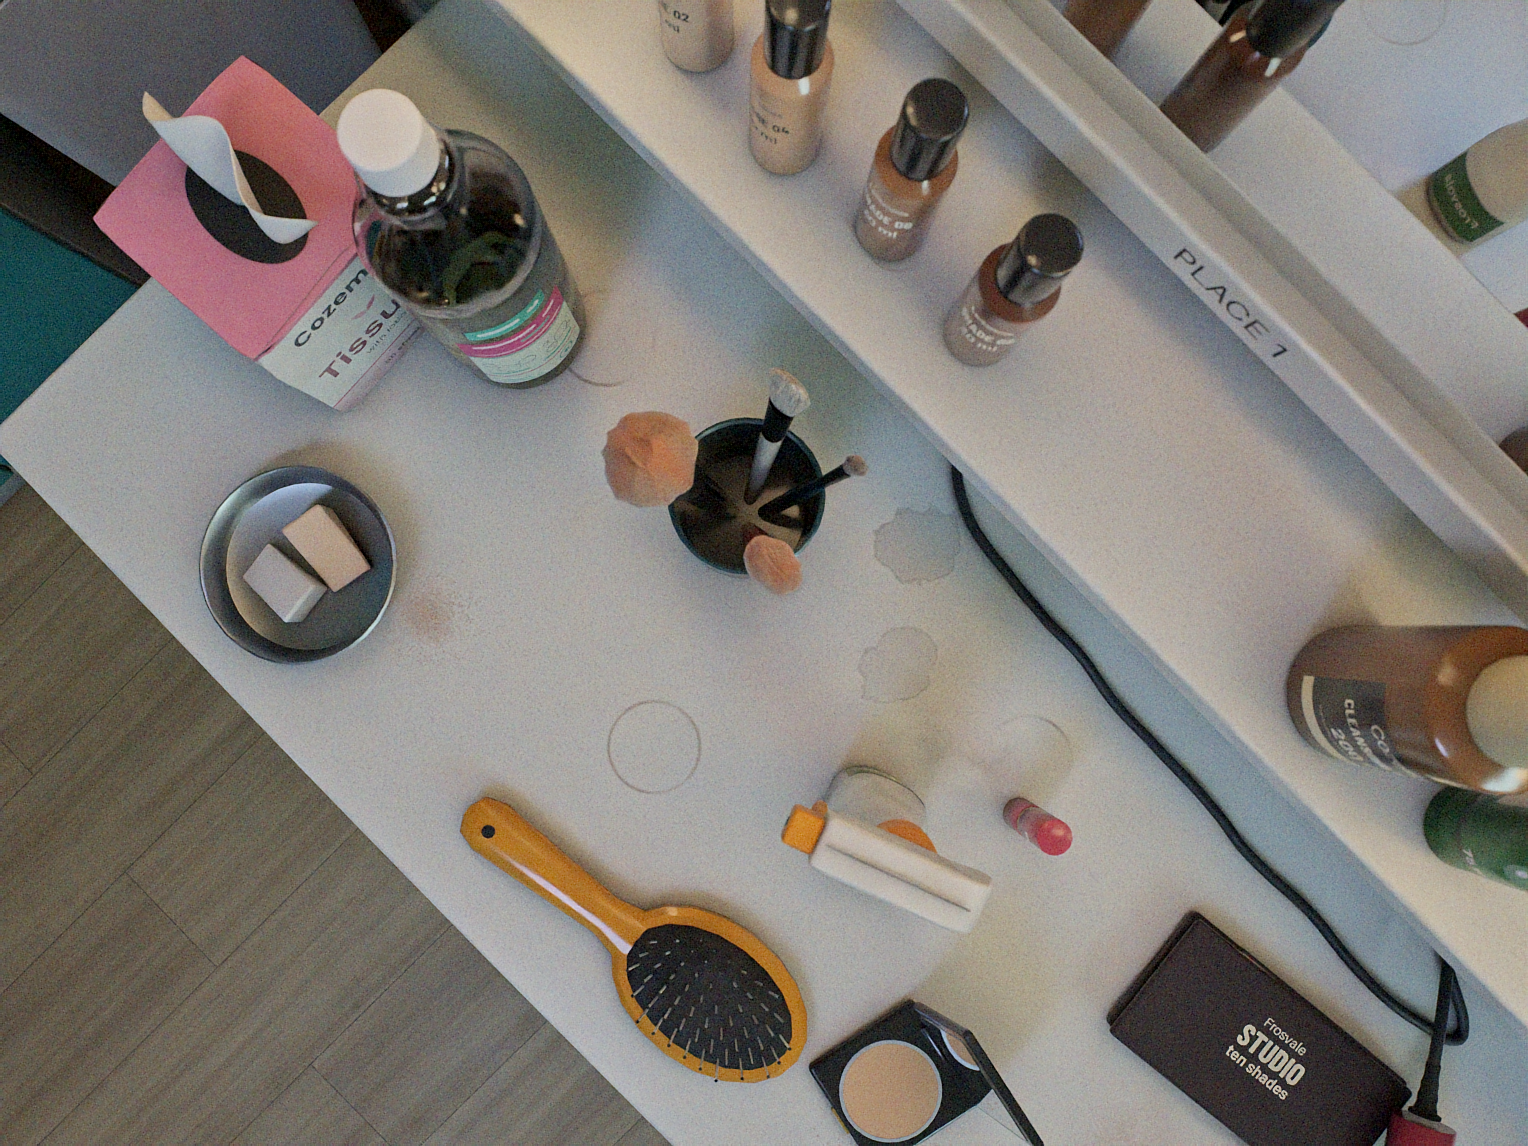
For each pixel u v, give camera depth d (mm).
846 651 622
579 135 632
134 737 1393
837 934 617
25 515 1403
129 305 628
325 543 606
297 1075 1379
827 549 624
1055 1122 613
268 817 1390
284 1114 1377
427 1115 1378
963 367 472
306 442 625
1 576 1400
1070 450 471
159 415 625
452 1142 1376
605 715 620
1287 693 464
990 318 407
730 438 565
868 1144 604
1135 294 474
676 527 528
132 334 627
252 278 503
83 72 970
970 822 619
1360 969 611
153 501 624
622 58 476
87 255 1174
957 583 624
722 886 617
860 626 623
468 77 633
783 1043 597
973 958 616
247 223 503
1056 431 471
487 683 621
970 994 616
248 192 476
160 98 1067
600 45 477
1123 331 473
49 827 1388
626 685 621
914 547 625
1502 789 367
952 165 399
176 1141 1375
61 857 1387
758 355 628
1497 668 358
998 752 621
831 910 617
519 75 634
